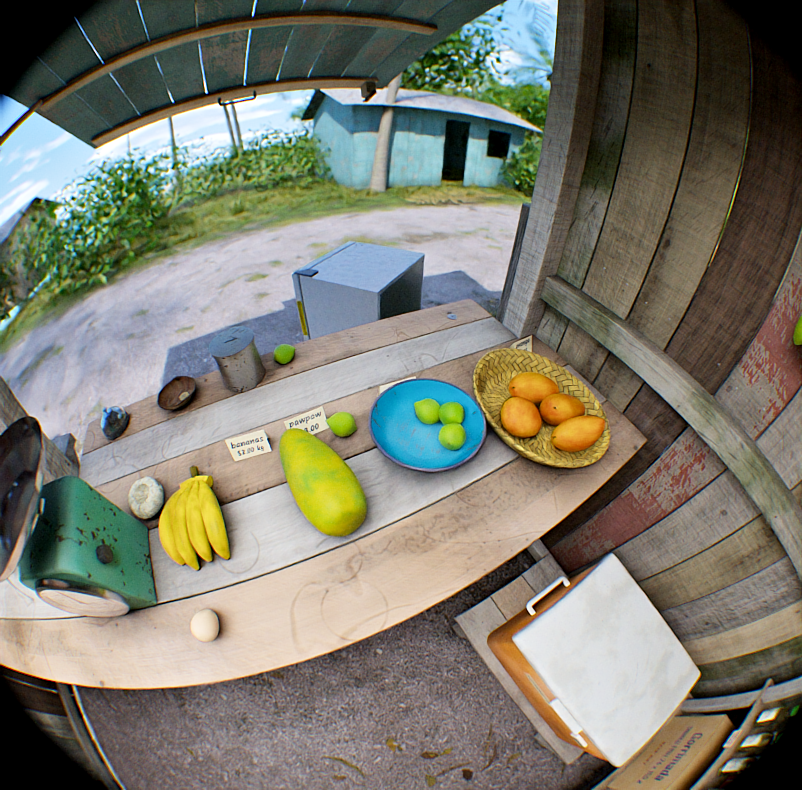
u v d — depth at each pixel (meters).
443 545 0.453
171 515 0.385
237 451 0.524
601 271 0.619
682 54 0.156
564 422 0.543
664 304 0.503
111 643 0.221
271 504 0.479
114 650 0.215
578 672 0.475
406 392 0.612
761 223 0.239
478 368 0.666
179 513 0.385
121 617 0.267
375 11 0.405
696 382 0.473
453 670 0.912
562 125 0.453
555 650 0.529
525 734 0.660
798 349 0.242
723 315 0.385
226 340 0.607
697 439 0.502
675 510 0.580
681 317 0.476
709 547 0.480
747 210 0.254
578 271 0.680
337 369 0.721
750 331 0.337
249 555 0.410
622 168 0.450
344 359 0.747
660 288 0.499
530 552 1.188
